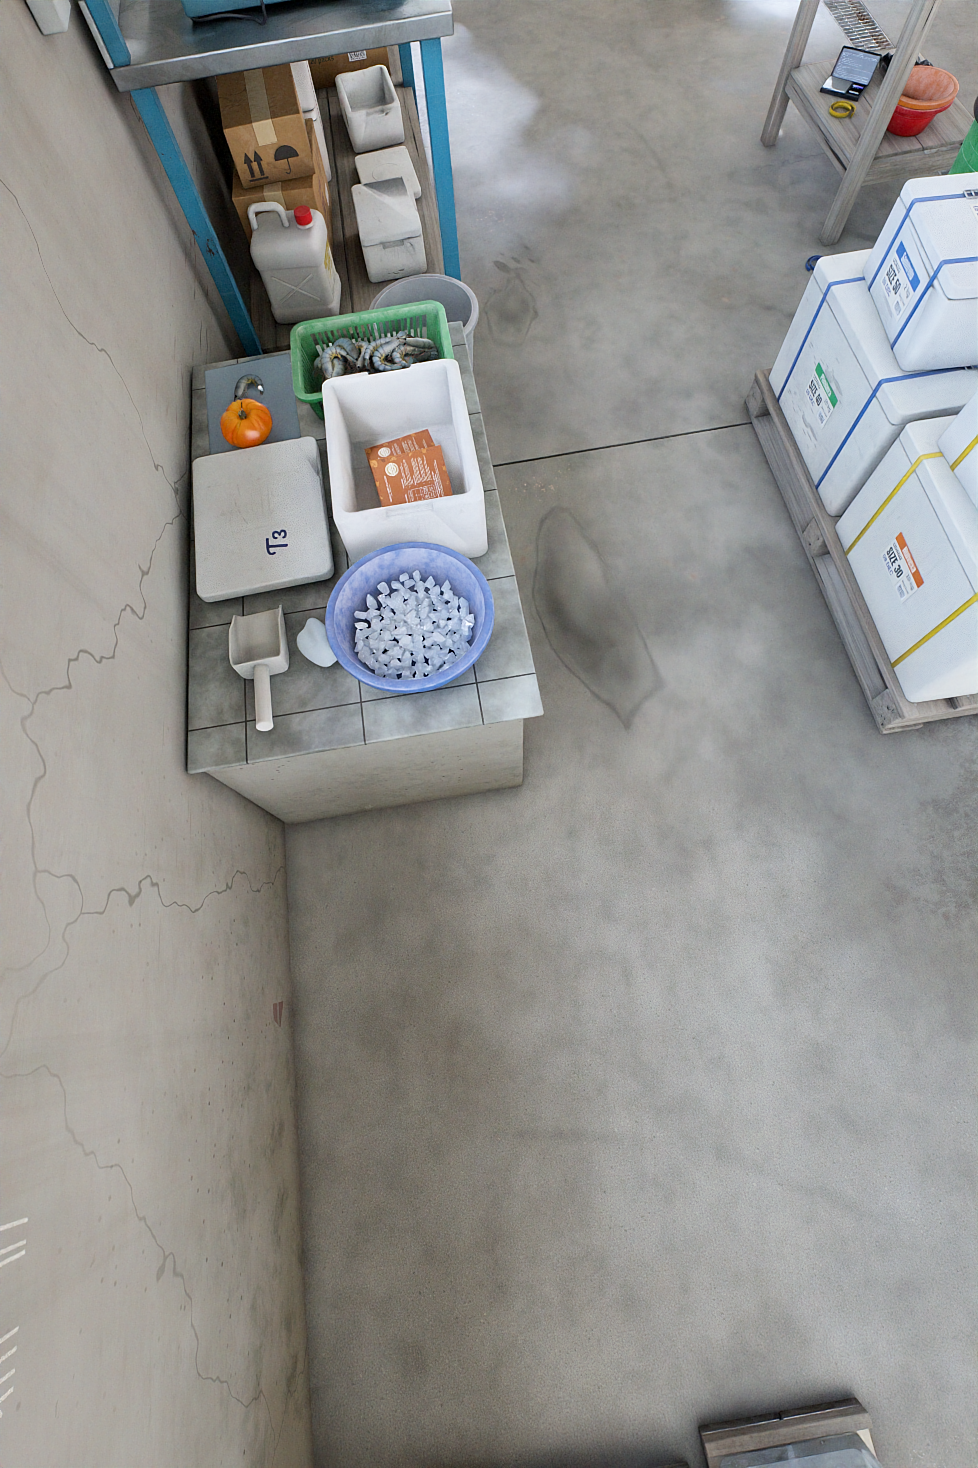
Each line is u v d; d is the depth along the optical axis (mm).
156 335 1256
